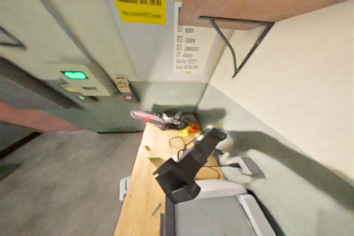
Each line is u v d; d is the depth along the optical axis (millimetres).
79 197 802
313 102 168
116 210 746
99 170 989
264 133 258
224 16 202
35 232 642
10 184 858
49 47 386
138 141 1329
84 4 289
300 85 184
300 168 188
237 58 349
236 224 244
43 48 388
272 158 239
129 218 335
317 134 165
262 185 268
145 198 382
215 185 328
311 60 169
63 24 326
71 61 431
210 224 242
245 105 319
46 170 968
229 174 421
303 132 182
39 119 1647
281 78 215
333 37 146
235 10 173
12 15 301
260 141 270
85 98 617
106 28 342
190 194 119
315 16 163
